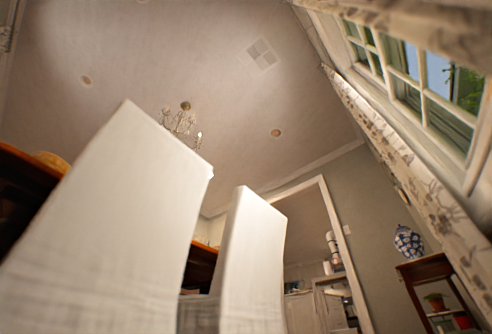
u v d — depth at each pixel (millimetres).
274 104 2295
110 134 554
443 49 281
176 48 1801
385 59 867
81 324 338
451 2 216
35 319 285
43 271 331
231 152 2839
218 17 1611
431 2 262
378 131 1051
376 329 1427
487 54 220
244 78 2062
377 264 1729
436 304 1140
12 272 290
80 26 1561
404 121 967
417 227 1658
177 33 1697
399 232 1267
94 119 2352
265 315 787
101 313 378
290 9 1557
